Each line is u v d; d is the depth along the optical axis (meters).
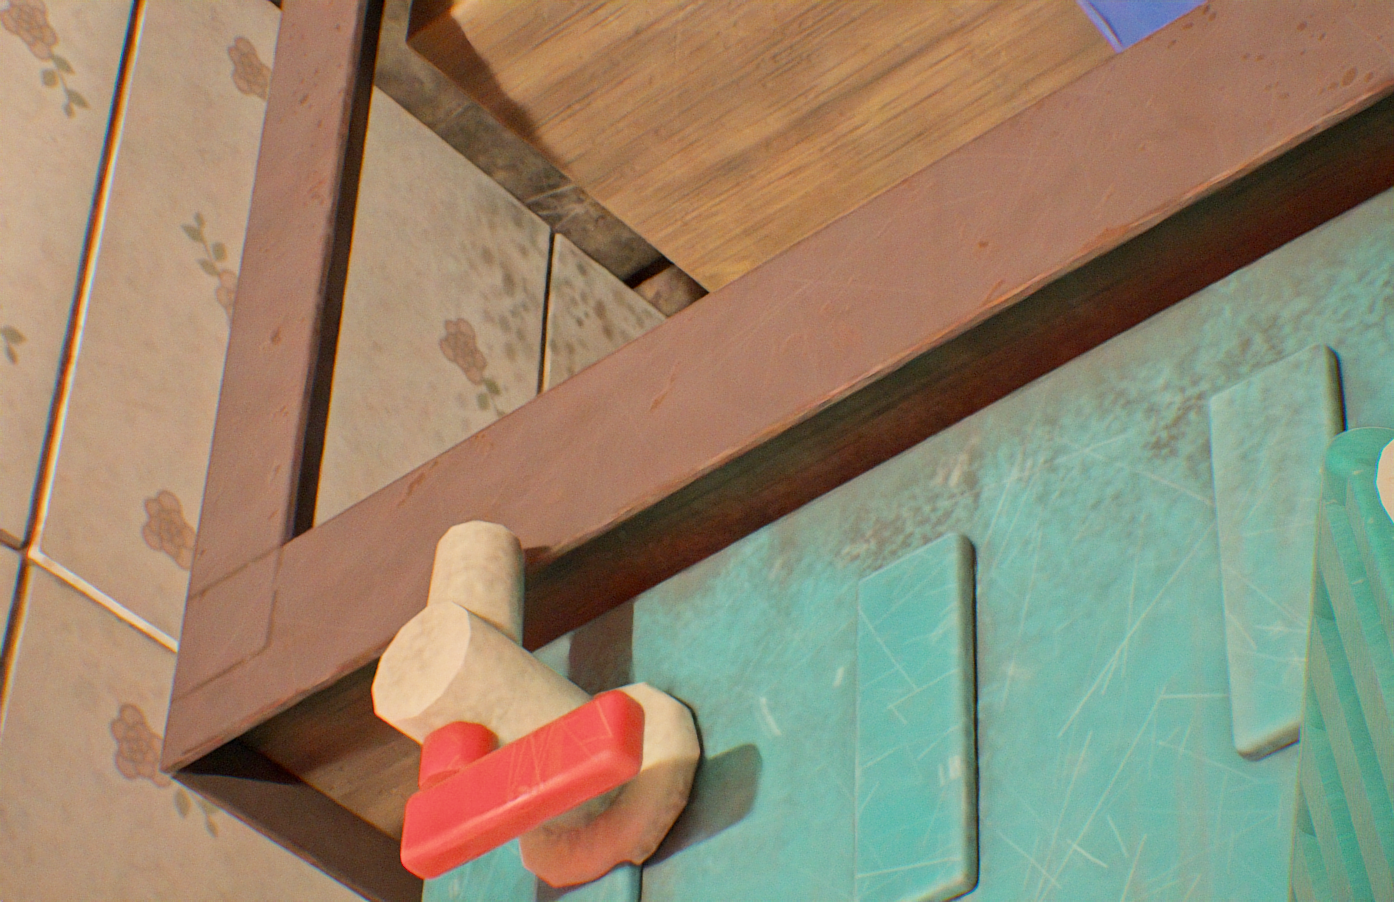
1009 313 0.661
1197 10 0.642
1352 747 0.147
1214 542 0.610
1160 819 0.584
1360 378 0.607
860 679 0.646
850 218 0.682
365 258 0.991
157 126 0.945
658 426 0.690
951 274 0.651
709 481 0.699
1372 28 0.606
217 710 0.746
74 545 0.852
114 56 0.944
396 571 0.726
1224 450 0.612
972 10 0.912
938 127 0.942
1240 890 0.563
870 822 0.623
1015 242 0.643
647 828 0.664
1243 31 0.630
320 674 0.726
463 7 0.918
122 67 0.948
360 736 0.763
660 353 0.702
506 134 1.046
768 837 0.649
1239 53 0.628
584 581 0.722
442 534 0.722
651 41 0.924
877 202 0.679
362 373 0.968
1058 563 0.635
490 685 0.650
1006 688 0.627
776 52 0.925
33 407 0.862
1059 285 0.655
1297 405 0.605
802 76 0.931
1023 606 0.635
